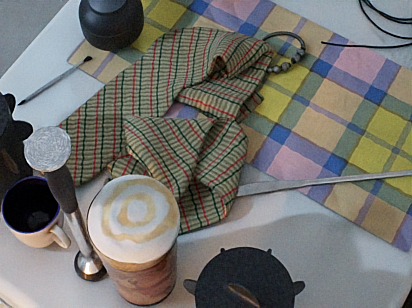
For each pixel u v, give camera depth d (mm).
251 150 883
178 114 911
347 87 924
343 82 928
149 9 993
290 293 673
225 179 843
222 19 981
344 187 856
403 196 848
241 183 864
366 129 893
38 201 835
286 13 984
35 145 625
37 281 811
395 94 917
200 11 989
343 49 953
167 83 924
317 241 827
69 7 1002
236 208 849
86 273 803
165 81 927
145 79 932
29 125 804
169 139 874
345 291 797
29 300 802
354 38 964
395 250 818
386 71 934
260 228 836
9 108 831
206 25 977
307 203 850
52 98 929
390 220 834
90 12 917
